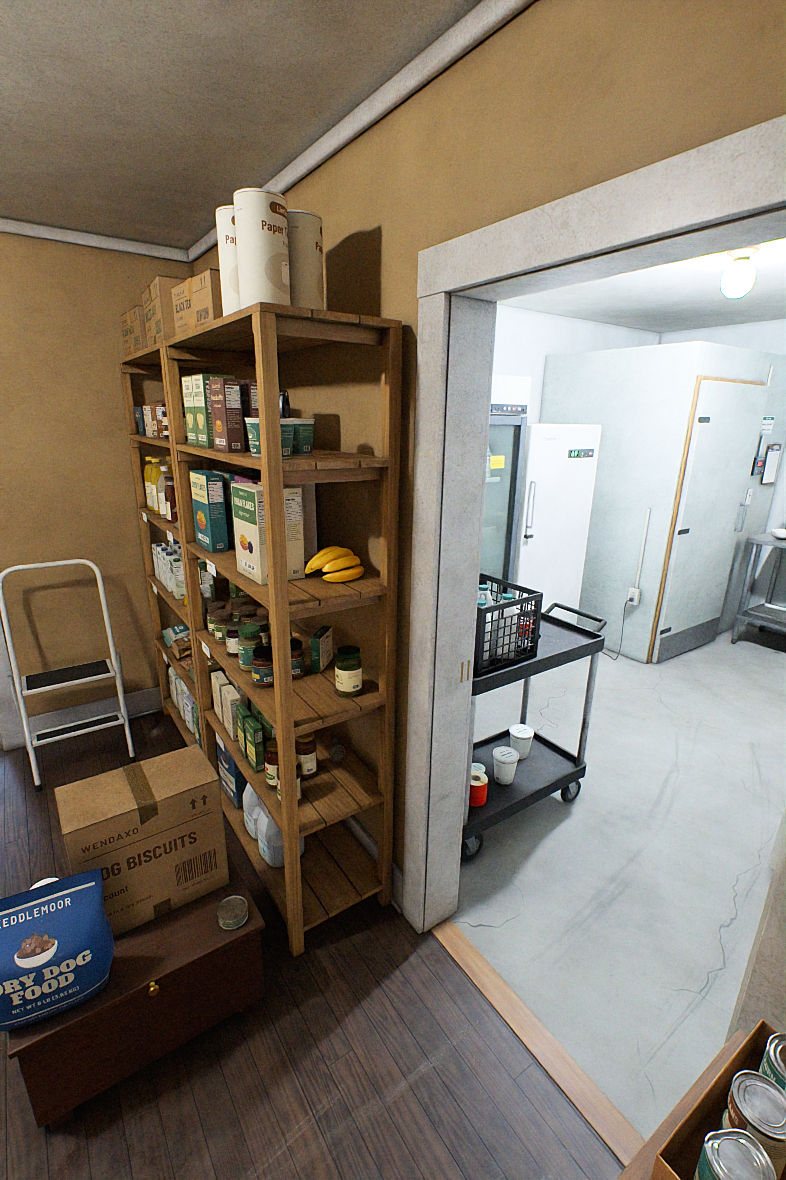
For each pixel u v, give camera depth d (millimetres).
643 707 3503
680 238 884
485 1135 1402
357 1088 1495
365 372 1683
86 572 2944
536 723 3297
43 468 2713
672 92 852
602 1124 1425
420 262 1363
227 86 1390
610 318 4486
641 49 879
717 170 800
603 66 934
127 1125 1408
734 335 4677
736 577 4635
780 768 2911
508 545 3572
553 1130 1414
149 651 3246
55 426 2695
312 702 1745
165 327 2053
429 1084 1506
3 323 2483
